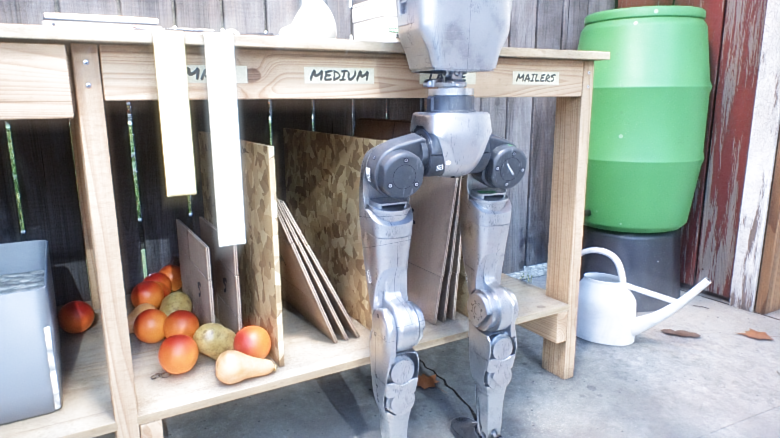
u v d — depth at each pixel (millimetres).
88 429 997
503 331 1214
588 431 1374
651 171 1985
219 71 963
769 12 1950
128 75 928
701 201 2254
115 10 1540
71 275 1604
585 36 2095
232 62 971
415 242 1526
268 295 1228
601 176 2065
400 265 1099
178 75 933
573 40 2398
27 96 850
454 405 1494
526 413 1454
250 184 1252
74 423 1015
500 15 1011
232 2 1688
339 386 1596
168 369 1164
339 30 1870
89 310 1395
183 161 961
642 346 1835
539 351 1805
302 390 1576
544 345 1675
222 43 956
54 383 1042
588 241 2189
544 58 1366
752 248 2086
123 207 1639
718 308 2155
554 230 1589
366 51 1114
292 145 1728
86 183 938
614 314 1817
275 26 1764
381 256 1080
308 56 1074
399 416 1137
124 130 1604
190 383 1154
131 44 933
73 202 1573
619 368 1689
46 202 1541
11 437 975
